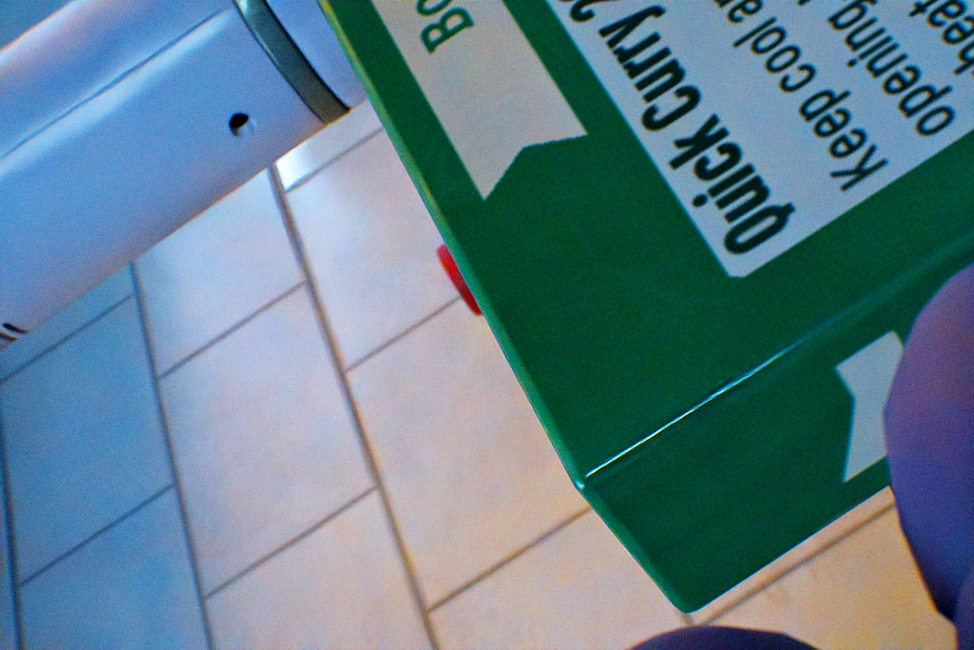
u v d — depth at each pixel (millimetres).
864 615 847
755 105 185
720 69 189
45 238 484
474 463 1039
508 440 1038
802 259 174
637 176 187
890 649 828
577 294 182
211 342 1241
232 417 1175
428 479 1049
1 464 1267
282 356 1192
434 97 203
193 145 482
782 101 184
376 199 1256
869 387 175
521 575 966
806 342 170
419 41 208
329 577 1035
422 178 198
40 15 1720
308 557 1055
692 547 180
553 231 187
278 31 475
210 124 481
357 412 1118
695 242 180
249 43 476
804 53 186
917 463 70
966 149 173
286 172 1334
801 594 871
